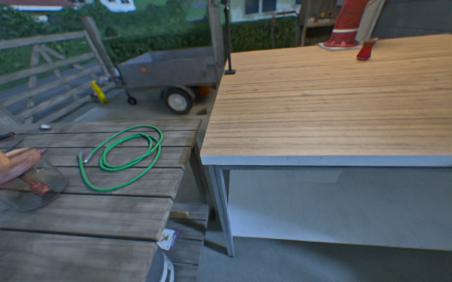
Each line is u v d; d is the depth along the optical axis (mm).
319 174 862
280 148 348
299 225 738
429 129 350
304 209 794
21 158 314
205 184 784
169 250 711
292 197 850
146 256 252
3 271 255
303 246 856
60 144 537
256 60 999
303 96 537
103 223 302
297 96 542
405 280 718
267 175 980
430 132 342
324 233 703
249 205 838
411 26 1744
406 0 1791
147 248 261
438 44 884
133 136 520
